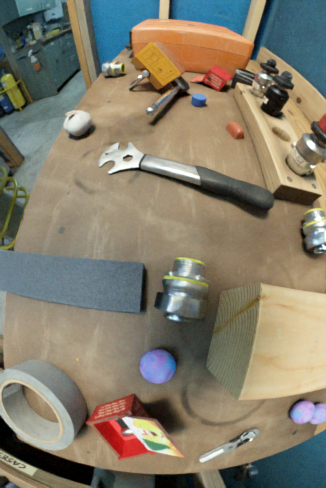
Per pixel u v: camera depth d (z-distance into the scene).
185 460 0.126
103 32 0.455
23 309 0.180
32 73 1.303
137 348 0.176
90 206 0.224
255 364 0.095
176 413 0.152
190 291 0.153
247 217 0.227
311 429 0.127
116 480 0.198
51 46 1.104
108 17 0.372
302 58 0.261
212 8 0.316
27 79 1.365
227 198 0.234
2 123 1.602
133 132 0.269
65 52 1.418
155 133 0.269
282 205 0.237
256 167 0.256
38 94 1.663
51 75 1.430
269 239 0.219
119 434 0.136
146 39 0.266
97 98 0.309
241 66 0.319
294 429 0.132
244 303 0.131
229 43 0.256
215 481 0.136
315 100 0.281
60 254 0.204
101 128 0.272
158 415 0.151
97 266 0.175
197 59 0.322
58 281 0.169
